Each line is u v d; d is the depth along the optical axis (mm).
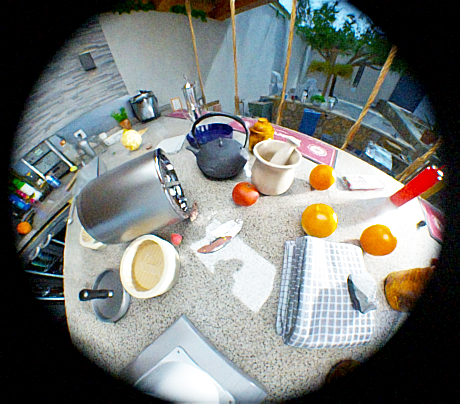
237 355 102
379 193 261
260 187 269
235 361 95
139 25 501
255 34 1313
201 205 302
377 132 1228
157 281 177
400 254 138
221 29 984
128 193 148
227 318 144
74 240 233
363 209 238
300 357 86
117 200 144
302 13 2601
